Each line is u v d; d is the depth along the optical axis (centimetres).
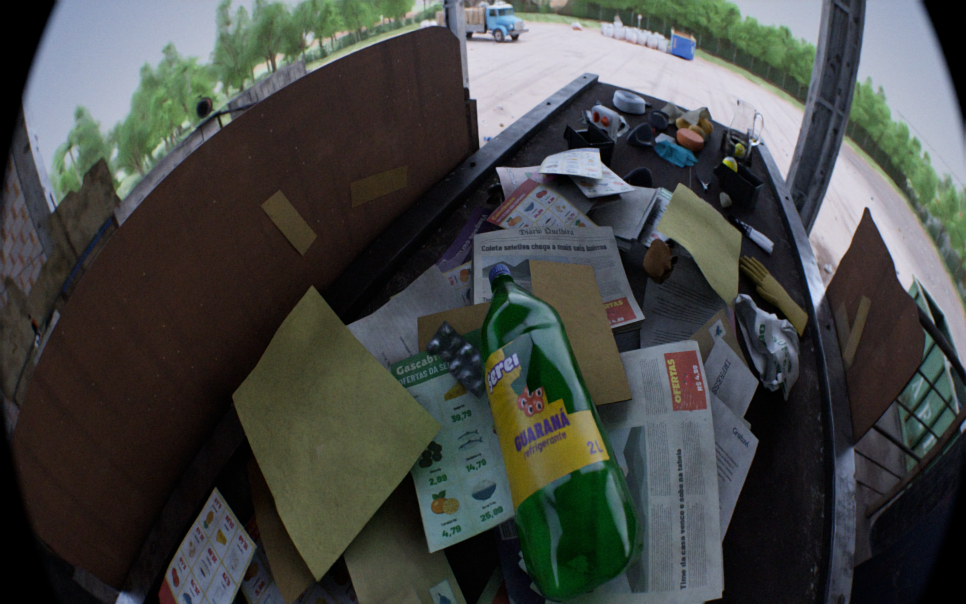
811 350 47.4
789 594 21.9
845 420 32.0
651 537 24.9
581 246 58.2
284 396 36.9
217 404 44.7
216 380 44.0
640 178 82.2
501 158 97.6
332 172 58.2
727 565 29.2
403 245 71.3
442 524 29.5
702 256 52.2
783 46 2292.8
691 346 38.2
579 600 22.3
